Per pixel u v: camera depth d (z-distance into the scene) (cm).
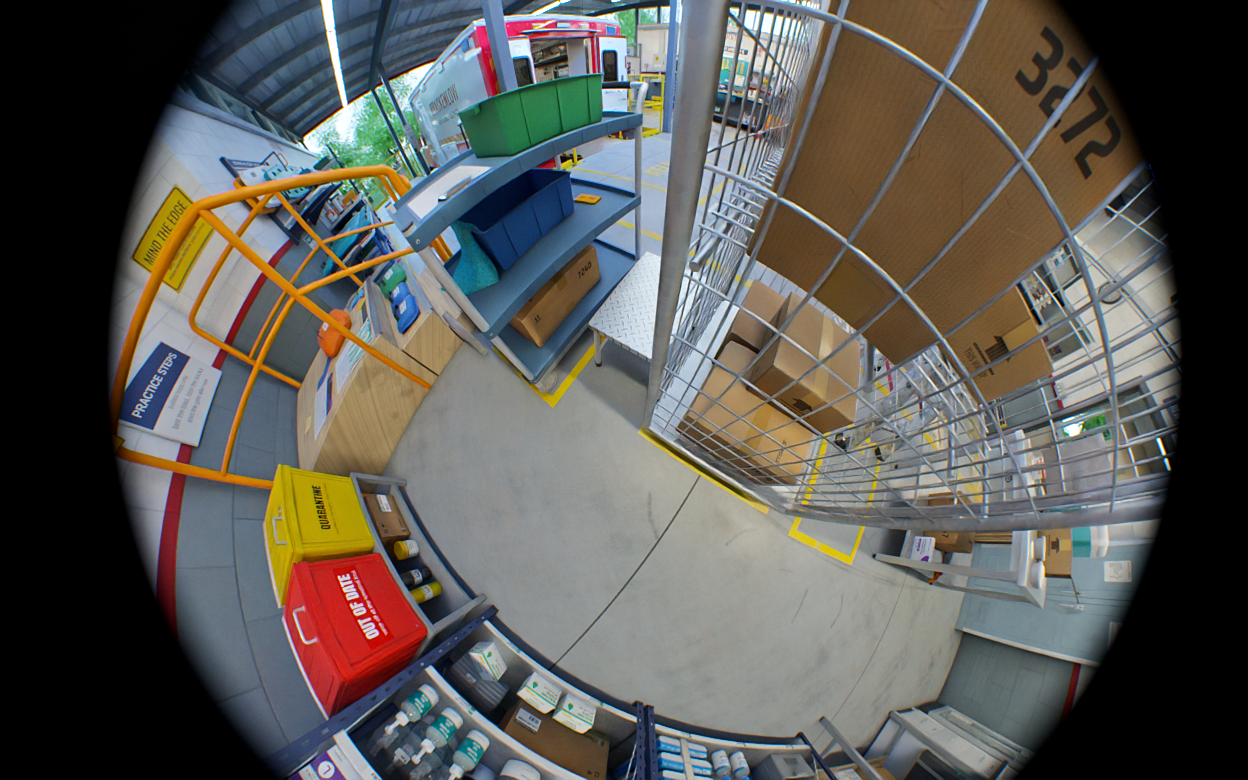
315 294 51.0
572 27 107.5
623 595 71.6
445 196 31.5
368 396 64.3
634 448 99.9
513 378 111.3
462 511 80.7
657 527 85.7
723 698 40.7
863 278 12.2
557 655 53.5
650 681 49.0
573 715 26.5
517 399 106.8
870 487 85.9
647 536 84.0
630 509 88.8
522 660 42.4
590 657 54.9
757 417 61.4
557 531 82.8
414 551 56.1
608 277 109.6
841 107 5.2
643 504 89.9
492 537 77.7
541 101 34.1
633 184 195.0
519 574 71.6
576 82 35.9
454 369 111.9
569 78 33.6
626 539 83.2
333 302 70.9
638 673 51.5
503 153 40.3
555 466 95.0
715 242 20.0
